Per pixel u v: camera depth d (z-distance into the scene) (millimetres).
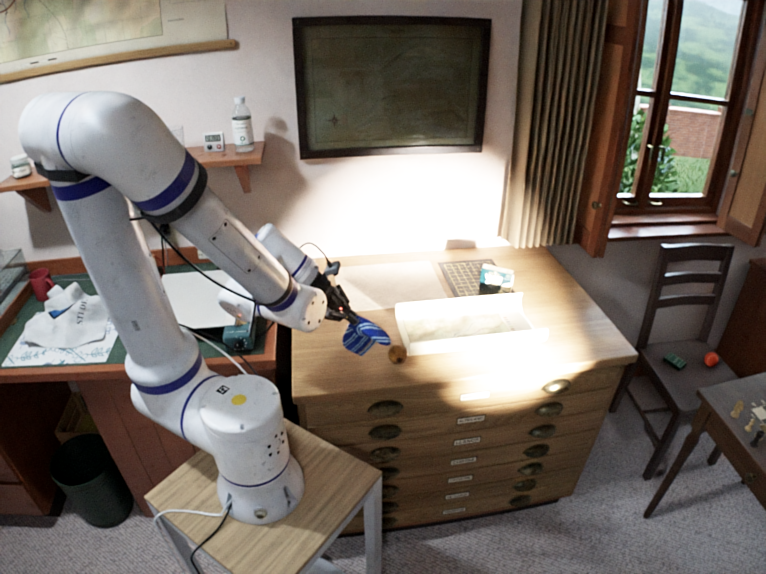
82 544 1674
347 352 1420
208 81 1508
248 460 895
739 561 1560
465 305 1576
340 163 1728
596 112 1722
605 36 1567
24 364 1297
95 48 1374
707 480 1929
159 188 638
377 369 1358
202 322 1399
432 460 1543
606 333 1488
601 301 2253
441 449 1520
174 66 1462
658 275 1917
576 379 1449
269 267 921
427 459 1537
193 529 956
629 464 2059
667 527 1751
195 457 1127
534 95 1609
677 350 2055
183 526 960
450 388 1337
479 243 1985
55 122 580
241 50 1474
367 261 1881
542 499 1796
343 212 1829
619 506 1870
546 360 1383
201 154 1524
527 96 1601
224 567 896
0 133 1446
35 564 1561
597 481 1993
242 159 1469
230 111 1572
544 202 1807
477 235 1964
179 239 1782
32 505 1610
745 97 1963
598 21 1471
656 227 2141
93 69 1412
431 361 1386
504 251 1956
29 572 1528
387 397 1361
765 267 2195
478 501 1722
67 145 574
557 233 1894
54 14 1285
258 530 966
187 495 1031
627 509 1853
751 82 1905
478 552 1738
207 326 1383
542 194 1793
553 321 1547
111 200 703
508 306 1596
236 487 945
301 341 1462
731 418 1343
